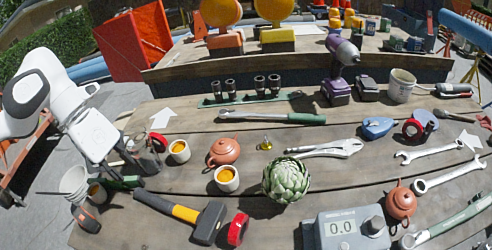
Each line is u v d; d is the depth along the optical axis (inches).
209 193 21.14
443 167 17.87
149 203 19.65
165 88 41.26
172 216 19.23
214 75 38.41
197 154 25.60
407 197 14.35
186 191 21.53
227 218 18.72
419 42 33.22
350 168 21.04
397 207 14.63
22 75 8.73
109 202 20.68
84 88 14.38
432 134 22.01
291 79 38.85
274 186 16.10
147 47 54.23
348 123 26.68
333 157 22.59
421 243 11.73
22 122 9.14
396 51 33.92
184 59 44.14
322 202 18.65
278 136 26.33
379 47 39.67
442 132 21.81
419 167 18.88
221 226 18.11
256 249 16.02
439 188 16.05
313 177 21.04
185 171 23.70
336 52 24.35
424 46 36.29
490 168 14.70
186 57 44.90
